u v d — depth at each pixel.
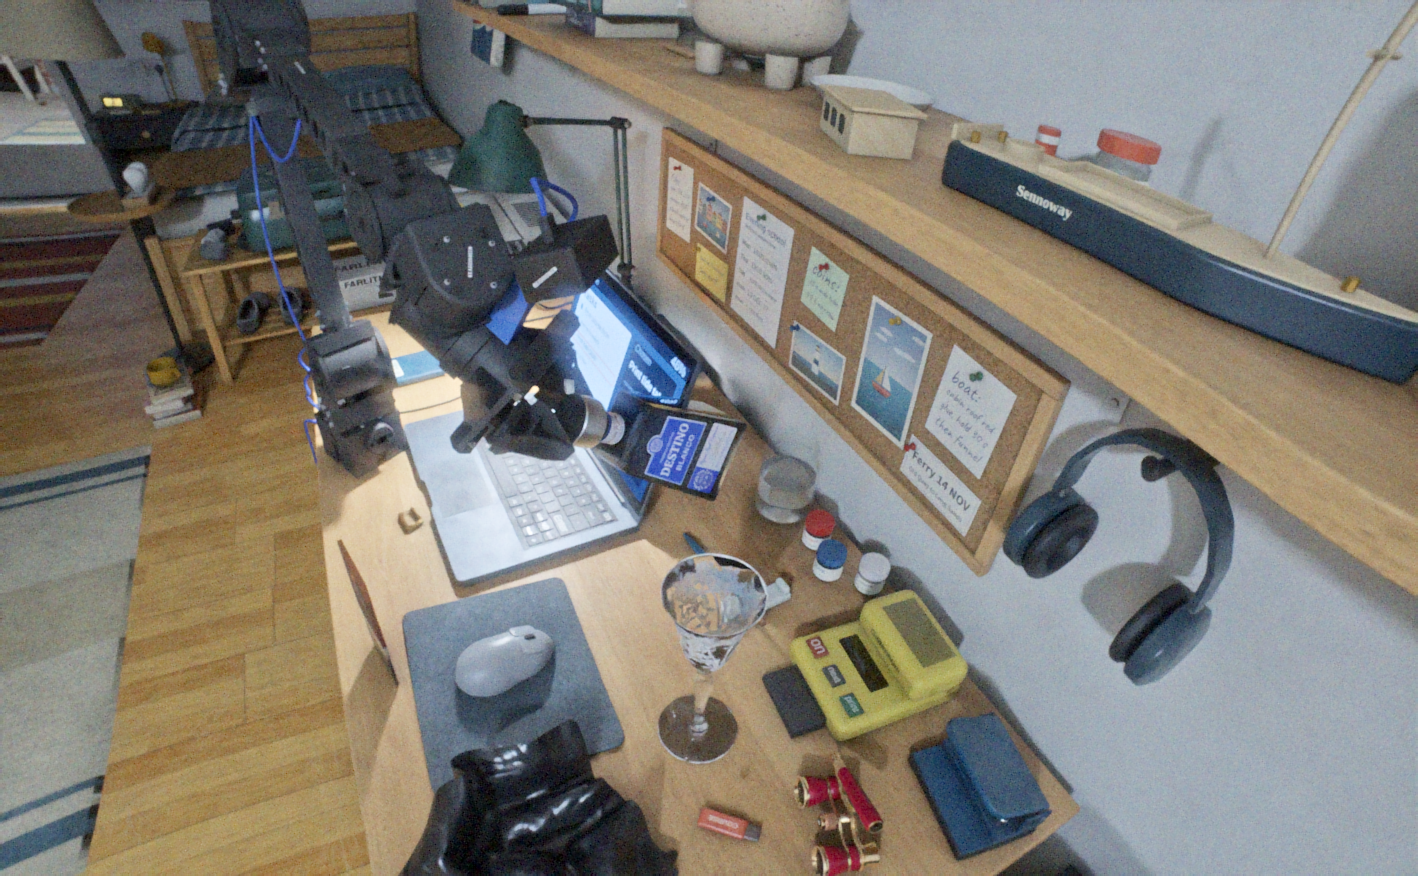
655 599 0.764
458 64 2.791
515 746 0.551
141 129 3.176
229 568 1.606
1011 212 0.352
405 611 0.713
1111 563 0.552
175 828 1.108
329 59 3.706
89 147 3.574
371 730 0.598
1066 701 0.622
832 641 0.701
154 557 1.598
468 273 0.438
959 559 0.729
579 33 0.853
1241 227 0.398
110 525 1.657
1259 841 0.460
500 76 2.117
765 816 0.576
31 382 2.139
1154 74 0.422
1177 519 0.487
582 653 0.695
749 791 0.594
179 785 1.168
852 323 0.790
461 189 2.122
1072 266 0.306
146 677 1.335
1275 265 0.270
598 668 0.686
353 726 0.598
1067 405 0.564
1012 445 0.616
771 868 0.538
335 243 2.157
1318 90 0.342
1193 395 0.232
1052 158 0.371
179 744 1.231
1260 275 0.261
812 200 0.822
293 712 1.328
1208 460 0.450
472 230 0.447
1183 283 0.283
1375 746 0.384
